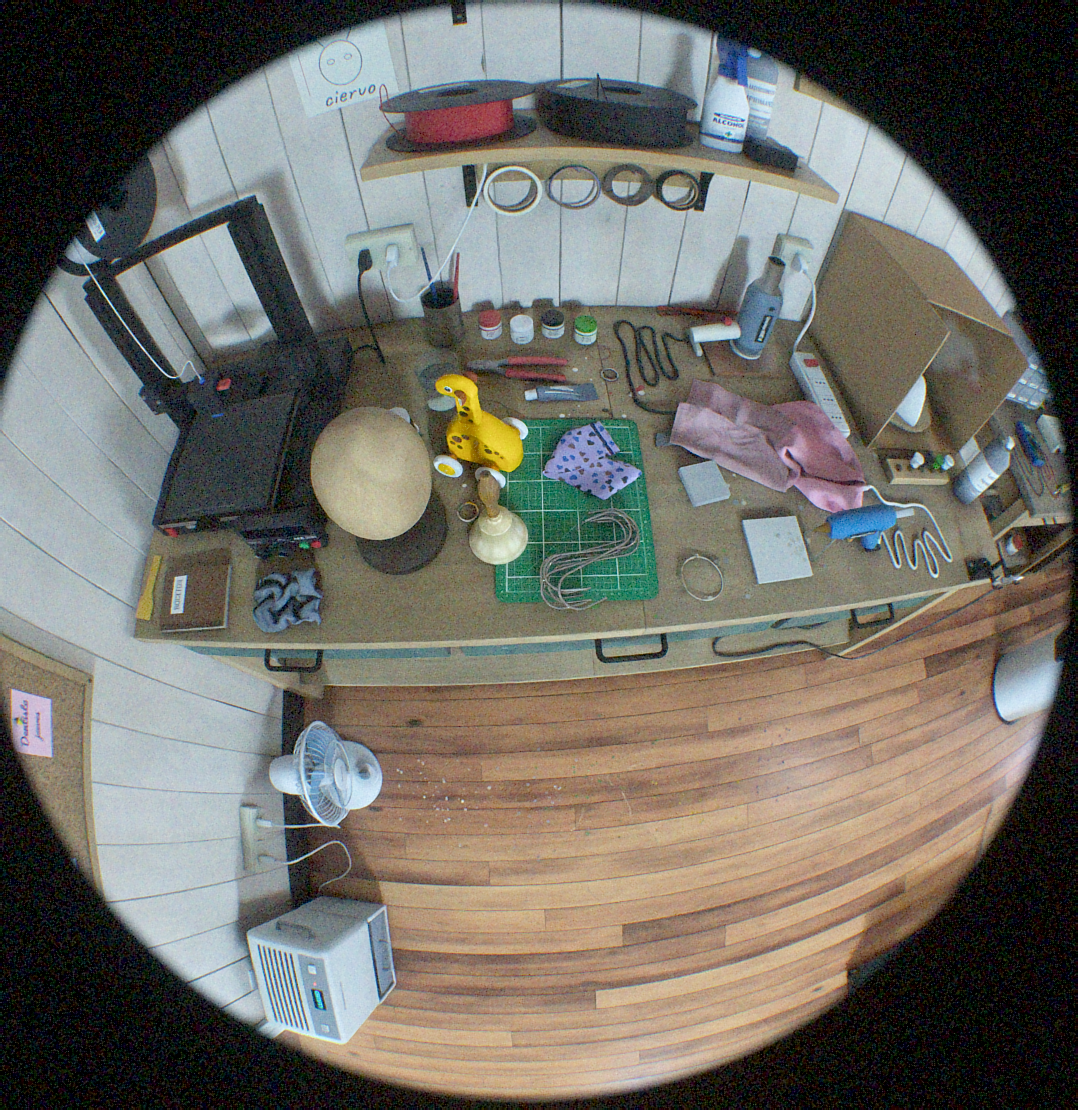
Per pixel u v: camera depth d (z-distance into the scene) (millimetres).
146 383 624
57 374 457
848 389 794
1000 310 698
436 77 450
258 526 628
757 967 975
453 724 1365
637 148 427
